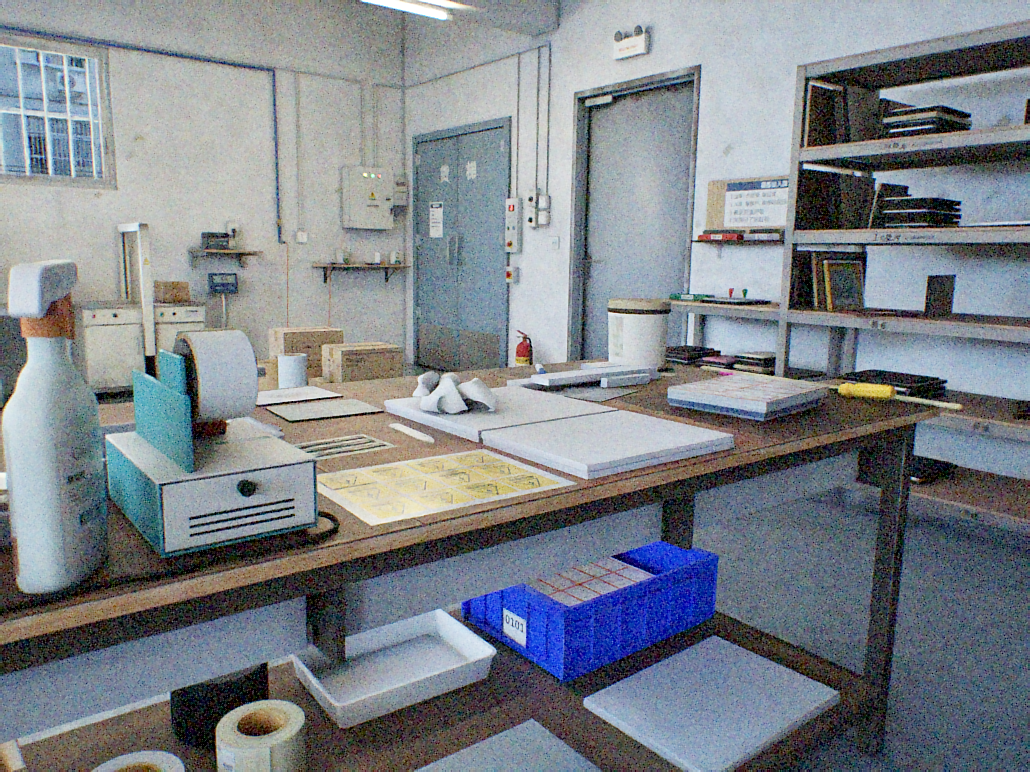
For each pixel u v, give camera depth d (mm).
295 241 6685
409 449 1139
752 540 2915
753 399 1355
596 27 5155
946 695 1894
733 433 1278
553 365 2033
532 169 5791
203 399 722
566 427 1209
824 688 1585
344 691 1558
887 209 3060
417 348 7277
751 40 4255
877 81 3409
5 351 5514
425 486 957
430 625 1813
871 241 3015
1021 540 2962
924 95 3576
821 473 1515
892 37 3666
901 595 2457
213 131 6158
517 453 1110
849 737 1721
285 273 6670
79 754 1368
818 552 2806
